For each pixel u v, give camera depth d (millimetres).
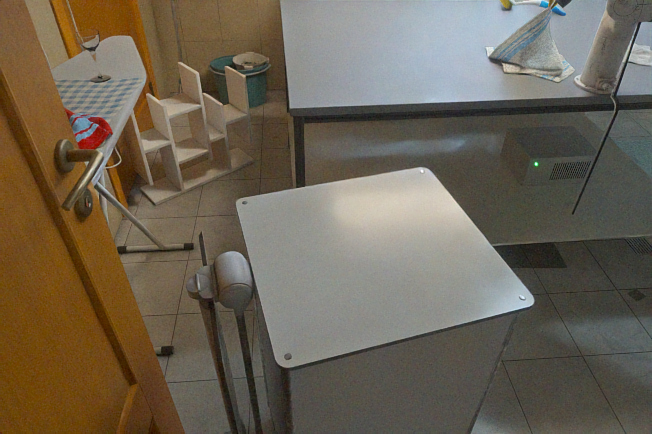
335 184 1078
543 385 1674
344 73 1576
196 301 1946
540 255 2169
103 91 1457
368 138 2493
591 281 2050
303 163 1523
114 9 2393
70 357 770
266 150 2820
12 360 620
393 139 2487
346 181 1087
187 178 2570
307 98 1435
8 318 614
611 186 2189
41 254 693
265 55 3281
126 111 1372
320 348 747
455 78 1554
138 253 2154
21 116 633
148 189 2492
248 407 1602
